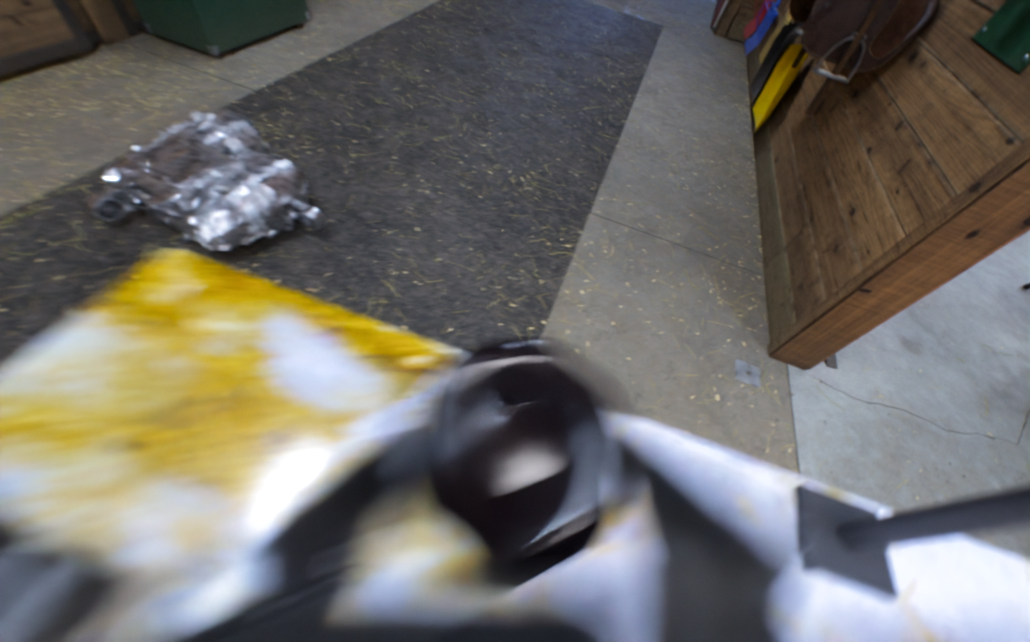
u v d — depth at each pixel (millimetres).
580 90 2656
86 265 1245
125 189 1164
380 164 1807
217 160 1270
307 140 1825
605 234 1770
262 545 54
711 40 3870
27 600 178
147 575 220
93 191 1431
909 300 1144
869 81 1545
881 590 268
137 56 2014
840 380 1476
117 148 1586
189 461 257
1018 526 201
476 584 243
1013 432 1462
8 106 1629
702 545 71
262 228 1328
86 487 240
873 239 1195
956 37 1182
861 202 1313
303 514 65
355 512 86
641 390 1305
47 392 268
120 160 1548
